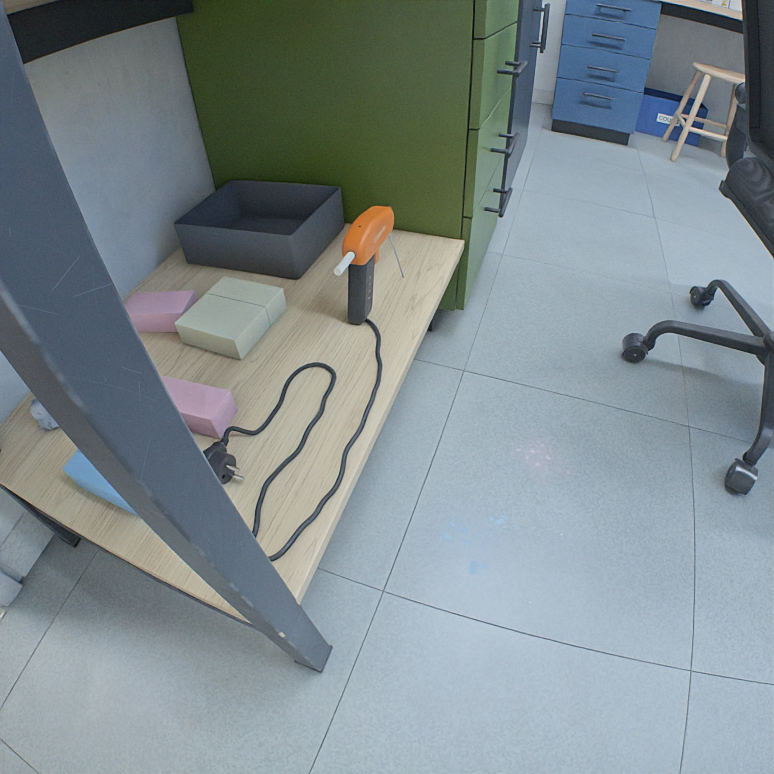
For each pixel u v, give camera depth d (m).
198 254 0.819
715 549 0.690
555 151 1.901
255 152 0.860
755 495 0.751
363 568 0.714
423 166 0.776
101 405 0.163
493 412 0.914
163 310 0.686
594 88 1.823
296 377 0.634
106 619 0.648
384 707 0.572
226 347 0.651
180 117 0.801
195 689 0.584
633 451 0.837
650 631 0.614
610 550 0.710
